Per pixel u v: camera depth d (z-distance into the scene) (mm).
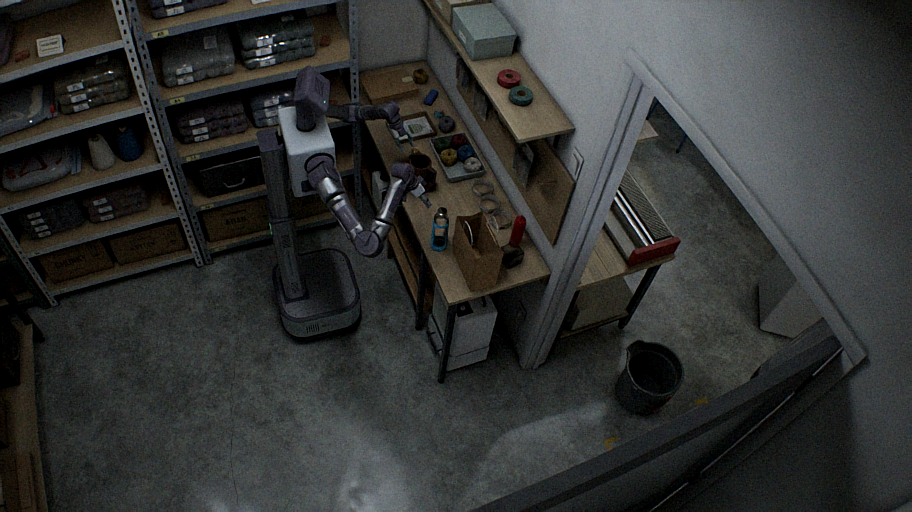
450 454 3287
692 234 4293
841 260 1382
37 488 2741
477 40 2537
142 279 3758
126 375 3381
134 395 3317
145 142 3197
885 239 1239
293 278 3303
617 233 3229
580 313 3432
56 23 2576
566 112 2462
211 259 3831
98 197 3220
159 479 3061
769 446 1777
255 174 3496
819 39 1270
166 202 3434
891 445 1310
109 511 2924
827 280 1440
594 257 3166
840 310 1417
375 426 3348
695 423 1295
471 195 3209
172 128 3268
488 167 3331
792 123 1427
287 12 2998
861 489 1425
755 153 1580
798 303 3574
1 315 3067
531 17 2505
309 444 3258
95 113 2769
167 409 3292
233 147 3234
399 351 3620
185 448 3176
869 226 1277
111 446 3130
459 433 3359
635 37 1924
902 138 1131
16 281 3374
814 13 1258
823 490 1570
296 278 3312
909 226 1167
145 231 3504
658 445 1262
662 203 4439
